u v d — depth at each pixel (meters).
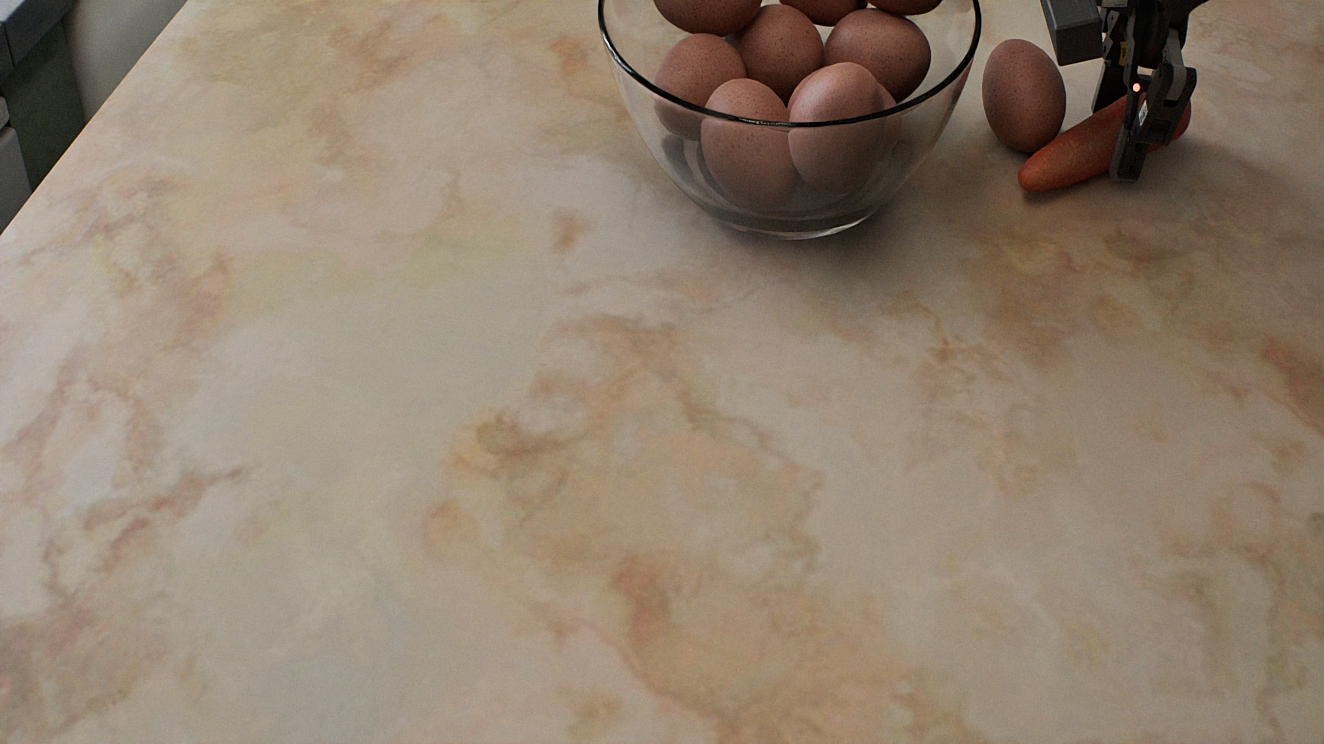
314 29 1.168
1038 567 0.771
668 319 0.913
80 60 1.340
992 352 0.884
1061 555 0.776
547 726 0.716
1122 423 0.839
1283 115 1.049
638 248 0.961
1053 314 0.905
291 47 1.152
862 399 0.861
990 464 0.822
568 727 0.716
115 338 0.922
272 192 1.020
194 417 0.870
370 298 0.938
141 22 1.407
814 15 1.010
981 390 0.862
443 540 0.799
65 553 0.799
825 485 0.817
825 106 0.874
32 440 0.862
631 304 0.924
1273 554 0.768
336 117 1.080
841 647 0.742
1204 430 0.833
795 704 0.720
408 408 0.869
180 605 0.773
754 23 1.001
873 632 0.747
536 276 0.946
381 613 0.766
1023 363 0.876
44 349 0.918
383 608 0.769
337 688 0.734
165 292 0.951
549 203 0.997
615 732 0.713
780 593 0.767
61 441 0.860
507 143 1.046
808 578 0.773
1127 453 0.823
